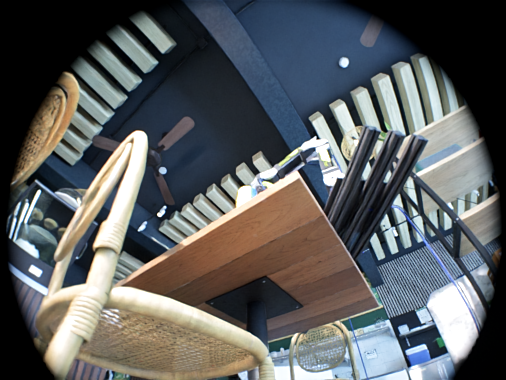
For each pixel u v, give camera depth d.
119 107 2.533
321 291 0.791
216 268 0.674
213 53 2.209
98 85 2.060
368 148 0.451
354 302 0.869
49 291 0.419
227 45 1.798
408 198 1.360
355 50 2.192
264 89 2.082
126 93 2.427
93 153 2.929
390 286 4.672
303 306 0.863
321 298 0.832
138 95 2.458
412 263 4.643
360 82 2.440
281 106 2.202
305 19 1.986
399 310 4.270
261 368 0.393
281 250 0.621
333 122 2.663
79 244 1.393
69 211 1.457
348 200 0.544
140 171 0.347
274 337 1.105
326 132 2.570
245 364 0.445
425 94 2.284
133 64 2.210
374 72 2.351
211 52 2.201
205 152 3.035
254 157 2.890
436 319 1.283
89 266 4.778
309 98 2.581
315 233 0.577
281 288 0.763
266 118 2.744
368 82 2.436
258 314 0.771
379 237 4.410
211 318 0.299
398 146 0.443
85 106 2.196
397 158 1.210
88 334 0.192
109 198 3.143
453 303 1.247
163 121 2.706
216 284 0.733
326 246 0.615
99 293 0.220
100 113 2.275
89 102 2.172
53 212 1.453
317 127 2.526
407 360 3.654
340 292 0.803
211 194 3.147
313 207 0.515
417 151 0.455
